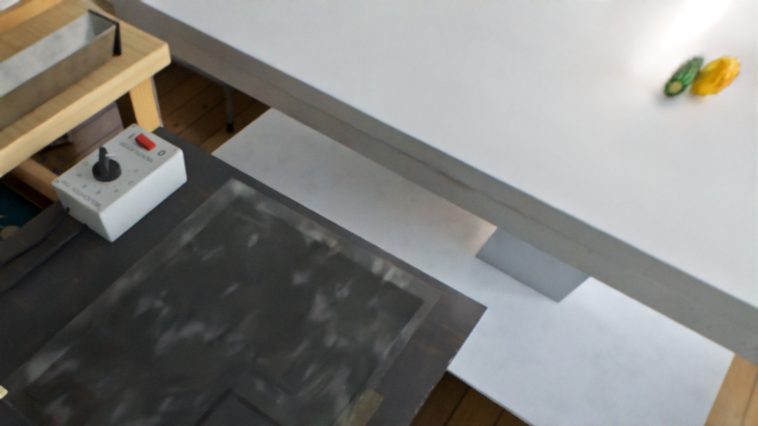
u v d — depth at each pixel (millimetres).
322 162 1446
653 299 622
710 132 681
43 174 939
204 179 604
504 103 710
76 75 587
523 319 1183
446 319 507
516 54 769
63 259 542
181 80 2024
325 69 747
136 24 907
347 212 1350
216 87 2003
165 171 553
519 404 1076
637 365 1124
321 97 732
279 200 587
